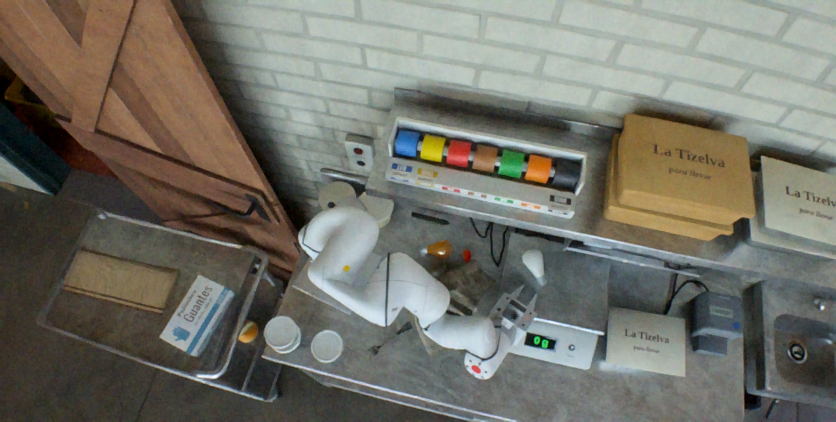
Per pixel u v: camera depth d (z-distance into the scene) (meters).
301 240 1.203
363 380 1.348
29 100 2.611
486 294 1.459
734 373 1.341
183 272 1.568
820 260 0.941
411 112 1.124
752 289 1.552
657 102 0.962
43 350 2.248
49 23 1.007
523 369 1.359
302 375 2.213
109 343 1.459
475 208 1.009
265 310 1.845
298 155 1.521
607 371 1.353
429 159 1.026
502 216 1.000
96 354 2.246
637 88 0.943
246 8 1.003
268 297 1.868
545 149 0.991
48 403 2.132
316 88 1.193
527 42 0.911
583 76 0.951
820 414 2.084
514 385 1.340
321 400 2.163
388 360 1.373
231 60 1.171
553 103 1.043
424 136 1.052
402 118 1.023
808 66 0.781
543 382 1.342
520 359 1.372
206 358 1.442
